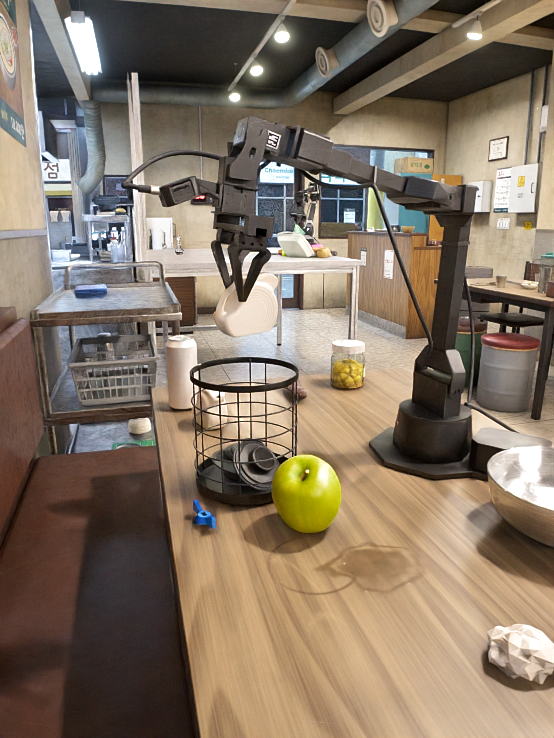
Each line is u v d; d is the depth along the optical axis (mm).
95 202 5697
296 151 651
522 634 456
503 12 3394
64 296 2062
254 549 639
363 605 541
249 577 587
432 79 5783
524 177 5439
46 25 3223
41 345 1563
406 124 6771
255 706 422
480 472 815
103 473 1417
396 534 669
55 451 1659
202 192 643
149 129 5990
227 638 497
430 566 604
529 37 4158
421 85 6047
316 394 1231
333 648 484
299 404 1162
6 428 1096
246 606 541
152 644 828
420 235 4970
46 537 1118
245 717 412
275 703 425
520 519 613
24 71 1958
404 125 6767
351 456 899
